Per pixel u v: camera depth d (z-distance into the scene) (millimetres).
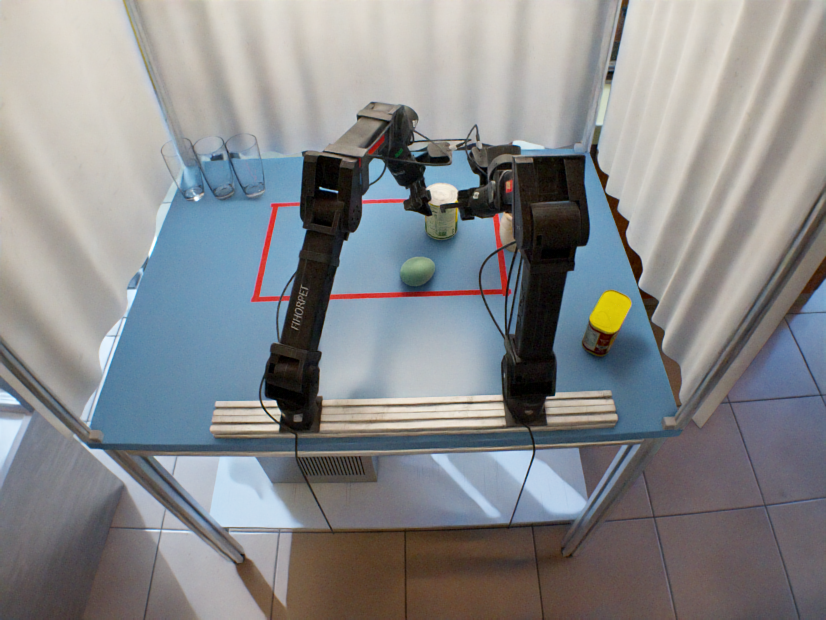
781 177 690
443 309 1145
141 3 1155
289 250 1263
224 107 1391
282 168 1456
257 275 1217
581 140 1504
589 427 963
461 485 1575
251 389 1036
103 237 1107
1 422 1370
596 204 1338
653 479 1801
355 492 1569
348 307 1154
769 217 721
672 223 1011
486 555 1670
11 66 798
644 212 1161
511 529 1718
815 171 598
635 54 1159
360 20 1230
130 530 1725
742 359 806
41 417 1411
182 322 1140
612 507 1298
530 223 682
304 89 1358
